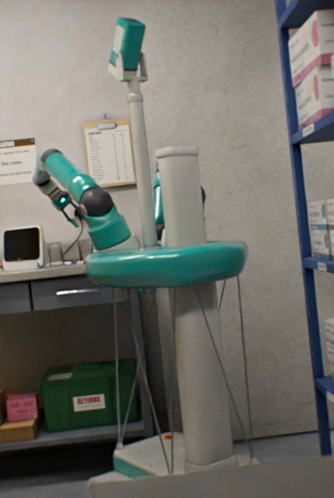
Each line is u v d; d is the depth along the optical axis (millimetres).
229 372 3087
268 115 3079
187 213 2153
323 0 1847
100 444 3270
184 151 2151
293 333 3102
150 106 3047
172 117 3054
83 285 2745
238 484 152
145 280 2056
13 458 3204
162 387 3290
